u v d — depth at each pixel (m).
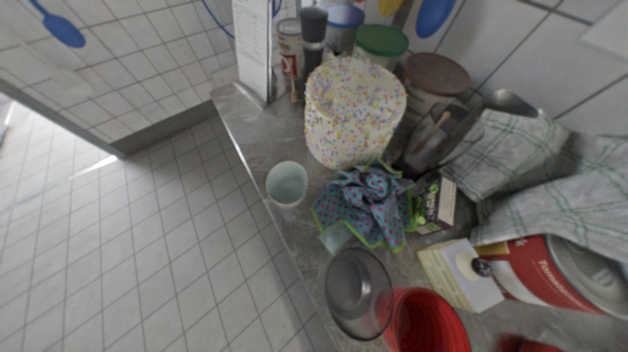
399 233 0.284
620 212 0.182
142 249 1.040
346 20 0.448
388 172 0.321
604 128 0.281
